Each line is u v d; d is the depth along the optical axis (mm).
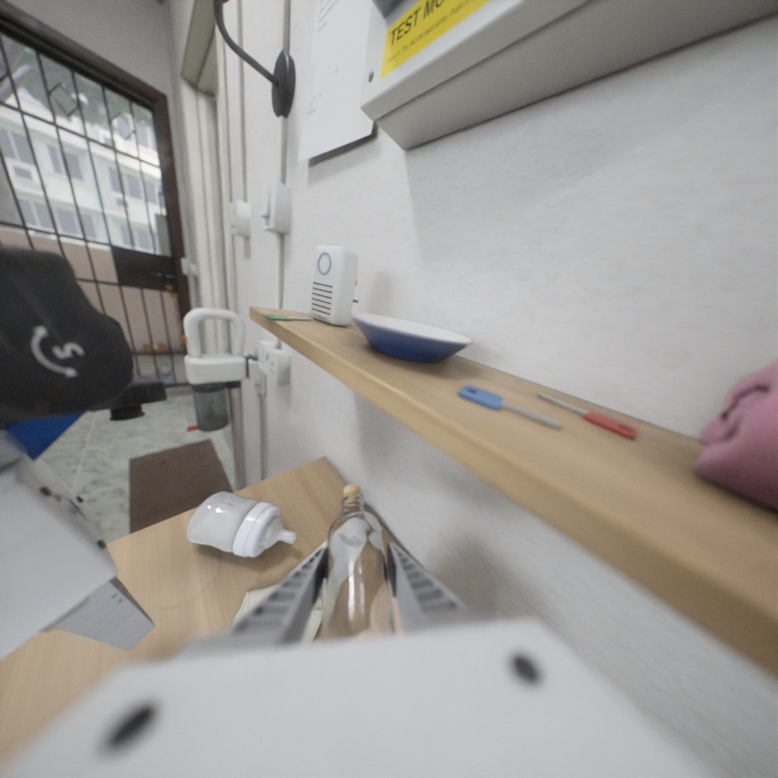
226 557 283
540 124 171
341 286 236
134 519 1003
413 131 224
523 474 72
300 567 114
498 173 195
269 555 294
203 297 1451
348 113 303
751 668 133
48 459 1185
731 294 123
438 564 299
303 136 380
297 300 500
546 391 170
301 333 183
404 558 127
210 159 1246
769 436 68
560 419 118
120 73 1204
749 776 139
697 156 125
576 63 140
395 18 173
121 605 159
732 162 118
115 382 114
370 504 395
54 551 110
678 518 62
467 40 141
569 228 167
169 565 264
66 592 115
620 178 146
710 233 125
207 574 264
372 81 196
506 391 147
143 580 248
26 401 84
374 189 298
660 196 136
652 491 72
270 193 453
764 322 117
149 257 1616
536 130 173
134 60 1223
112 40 1161
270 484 394
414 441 303
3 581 99
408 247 271
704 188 125
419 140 234
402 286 285
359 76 285
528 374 197
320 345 159
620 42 126
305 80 378
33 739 160
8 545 99
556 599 203
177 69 1153
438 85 175
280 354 556
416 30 162
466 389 126
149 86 1278
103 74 1197
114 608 156
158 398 160
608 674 183
